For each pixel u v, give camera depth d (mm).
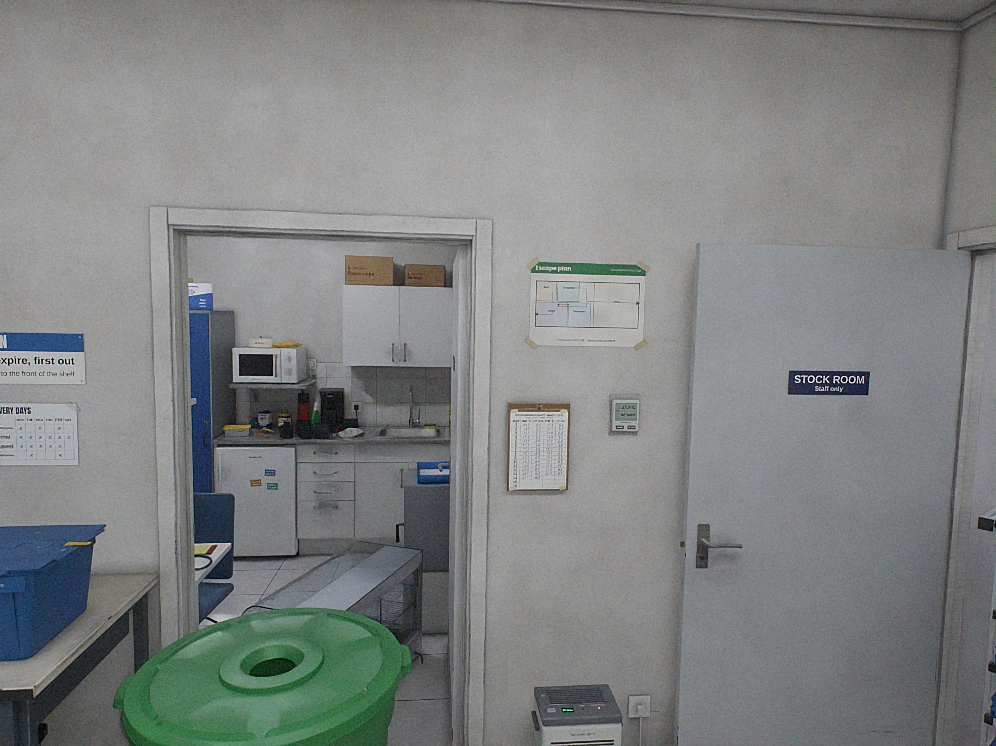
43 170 2081
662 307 2329
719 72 2272
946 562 2427
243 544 4647
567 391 2322
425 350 4957
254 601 4023
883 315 2267
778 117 2308
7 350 2116
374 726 1614
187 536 2287
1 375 2121
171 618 2241
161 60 2086
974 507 2529
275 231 2168
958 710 2605
